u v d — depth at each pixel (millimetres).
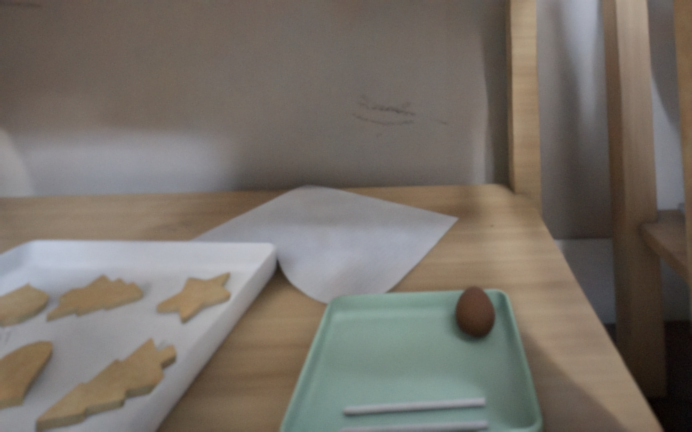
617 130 578
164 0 700
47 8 692
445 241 481
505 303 353
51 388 285
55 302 375
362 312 354
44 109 678
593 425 257
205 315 356
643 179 559
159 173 677
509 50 646
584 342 324
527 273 416
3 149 671
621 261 569
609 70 602
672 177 709
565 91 714
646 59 573
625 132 563
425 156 696
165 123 684
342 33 708
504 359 305
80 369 300
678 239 511
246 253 427
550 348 319
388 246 470
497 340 324
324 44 705
